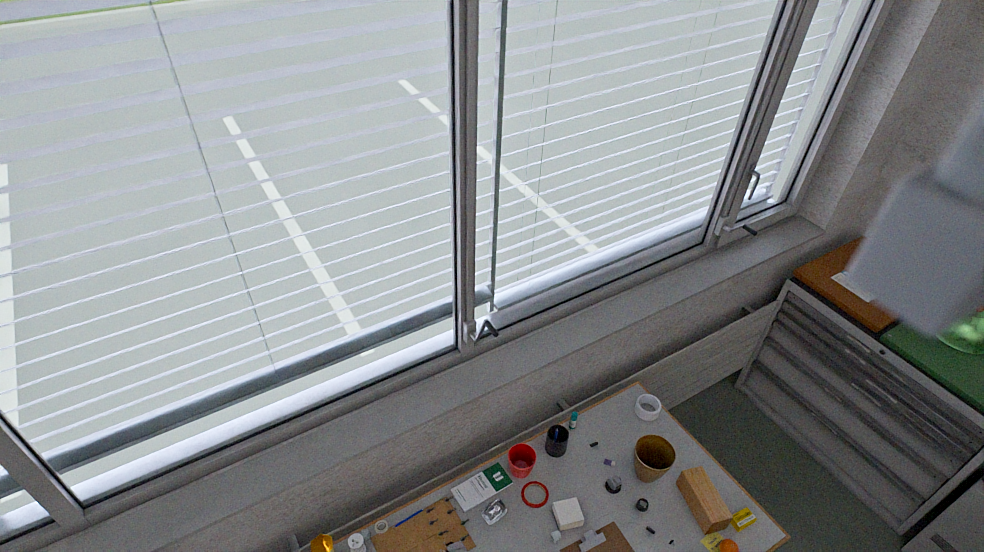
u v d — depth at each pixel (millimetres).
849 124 2779
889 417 2748
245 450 1995
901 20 2454
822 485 3070
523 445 2222
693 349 2822
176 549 1844
